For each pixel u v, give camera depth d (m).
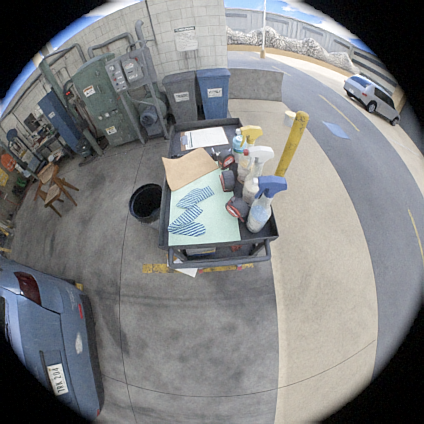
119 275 1.491
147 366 1.017
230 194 0.719
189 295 1.357
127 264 1.543
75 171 2.516
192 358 1.061
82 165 2.507
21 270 0.605
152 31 1.164
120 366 0.994
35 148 2.055
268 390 0.785
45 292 0.651
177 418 0.658
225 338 1.136
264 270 1.388
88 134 2.037
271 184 0.374
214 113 2.396
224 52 1.656
